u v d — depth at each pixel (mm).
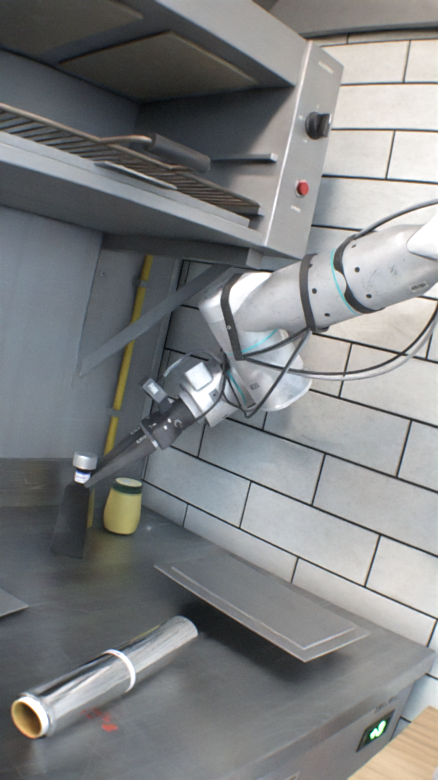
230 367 1089
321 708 758
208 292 1017
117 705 676
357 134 1166
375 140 1140
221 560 1123
